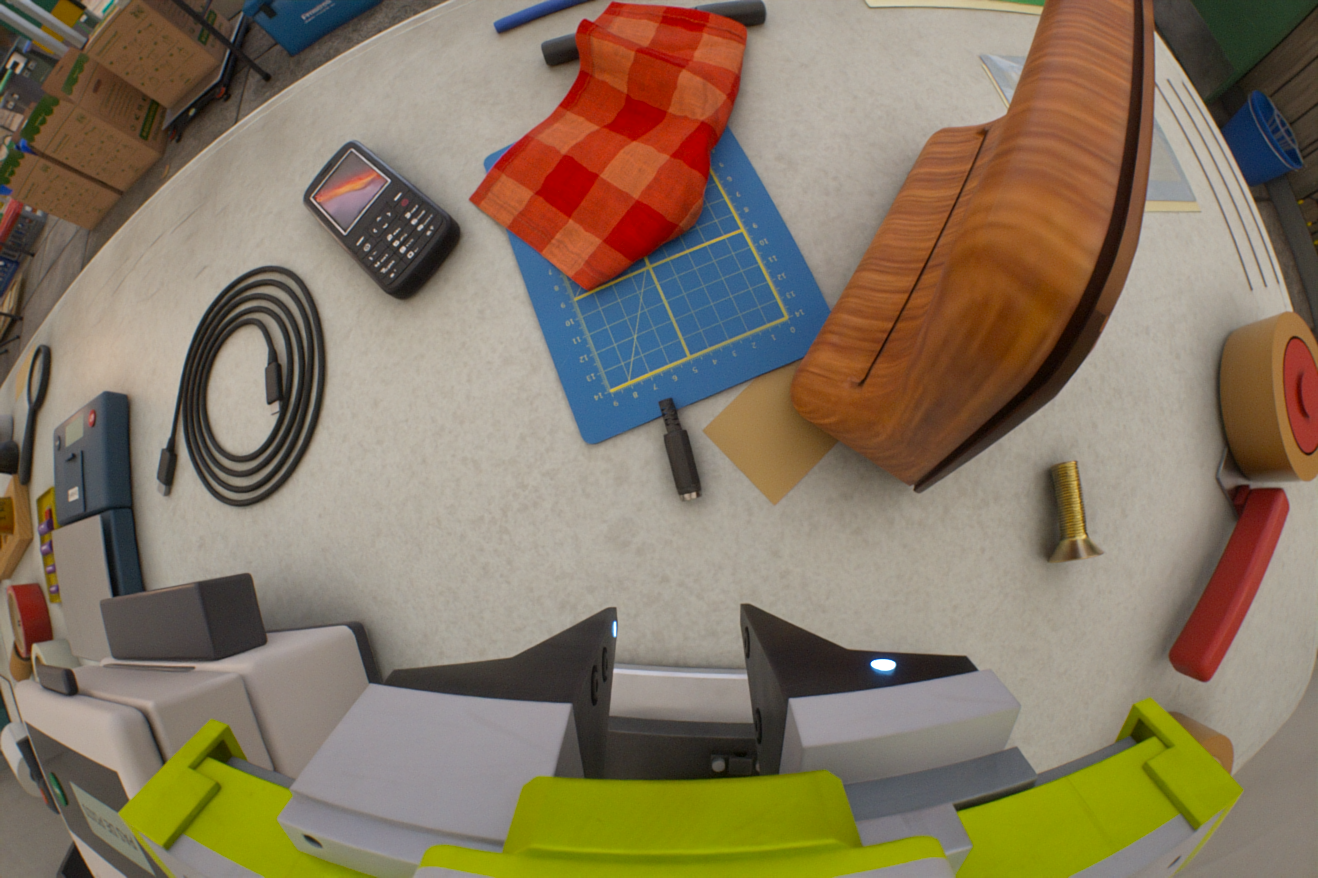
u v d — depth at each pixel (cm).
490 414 25.0
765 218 23.7
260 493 26.4
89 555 25.0
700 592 23.2
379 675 24.4
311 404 26.6
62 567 26.0
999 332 7.0
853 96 23.8
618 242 23.2
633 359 24.0
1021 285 6.4
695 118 22.3
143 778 9.0
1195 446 19.8
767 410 23.3
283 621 26.0
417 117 27.2
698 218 24.1
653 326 24.0
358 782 5.4
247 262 28.3
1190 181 20.3
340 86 28.6
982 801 5.6
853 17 24.1
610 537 23.8
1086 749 19.5
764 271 23.5
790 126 24.1
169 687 12.8
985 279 6.8
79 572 25.3
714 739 20.1
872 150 23.5
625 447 24.0
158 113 124.8
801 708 7.0
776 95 24.3
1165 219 20.7
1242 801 18.1
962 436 11.4
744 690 21.6
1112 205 5.3
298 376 26.4
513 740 6.6
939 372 9.5
